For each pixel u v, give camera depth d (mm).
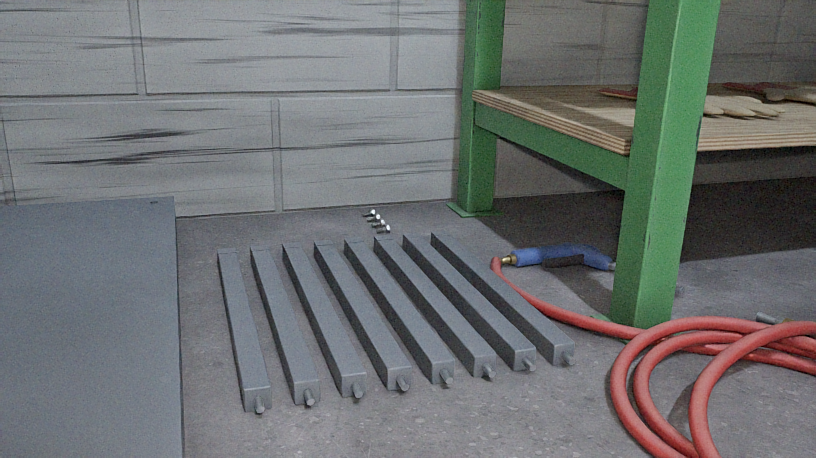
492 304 865
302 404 652
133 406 550
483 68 1155
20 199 1073
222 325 801
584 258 1004
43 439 507
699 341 747
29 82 1027
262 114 1148
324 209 1237
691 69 703
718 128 863
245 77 1121
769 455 596
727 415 652
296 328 744
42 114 1046
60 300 732
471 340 728
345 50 1157
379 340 723
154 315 704
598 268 993
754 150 1496
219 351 743
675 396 681
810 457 595
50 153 1066
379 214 1222
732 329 747
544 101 1052
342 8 1135
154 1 1045
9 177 1062
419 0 1170
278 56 1127
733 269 1012
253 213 1199
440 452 588
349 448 590
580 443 605
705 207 1316
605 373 720
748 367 740
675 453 571
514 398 671
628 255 786
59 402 552
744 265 1029
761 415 654
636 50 1329
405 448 592
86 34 1031
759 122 916
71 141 1070
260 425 618
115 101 1075
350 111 1192
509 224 1187
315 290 840
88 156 1084
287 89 1147
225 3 1077
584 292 918
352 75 1174
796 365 730
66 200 1094
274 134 1168
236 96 1130
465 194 1229
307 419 629
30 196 1076
